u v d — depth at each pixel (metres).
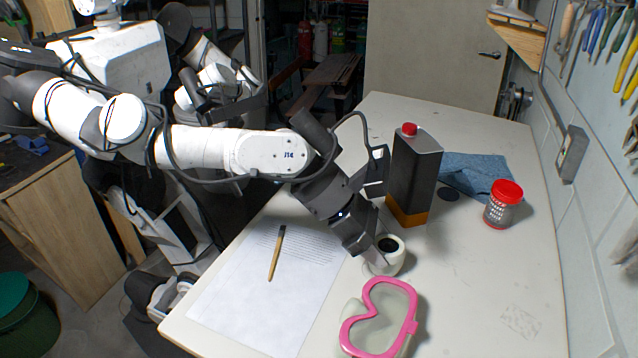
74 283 1.343
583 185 0.618
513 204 0.684
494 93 1.982
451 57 2.019
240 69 0.927
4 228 1.500
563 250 0.648
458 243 0.698
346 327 0.481
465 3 1.788
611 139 0.487
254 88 0.960
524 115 1.401
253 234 0.712
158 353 1.155
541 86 1.085
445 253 0.675
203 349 0.489
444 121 1.207
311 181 0.521
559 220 0.722
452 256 0.667
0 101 0.436
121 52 0.577
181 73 0.654
